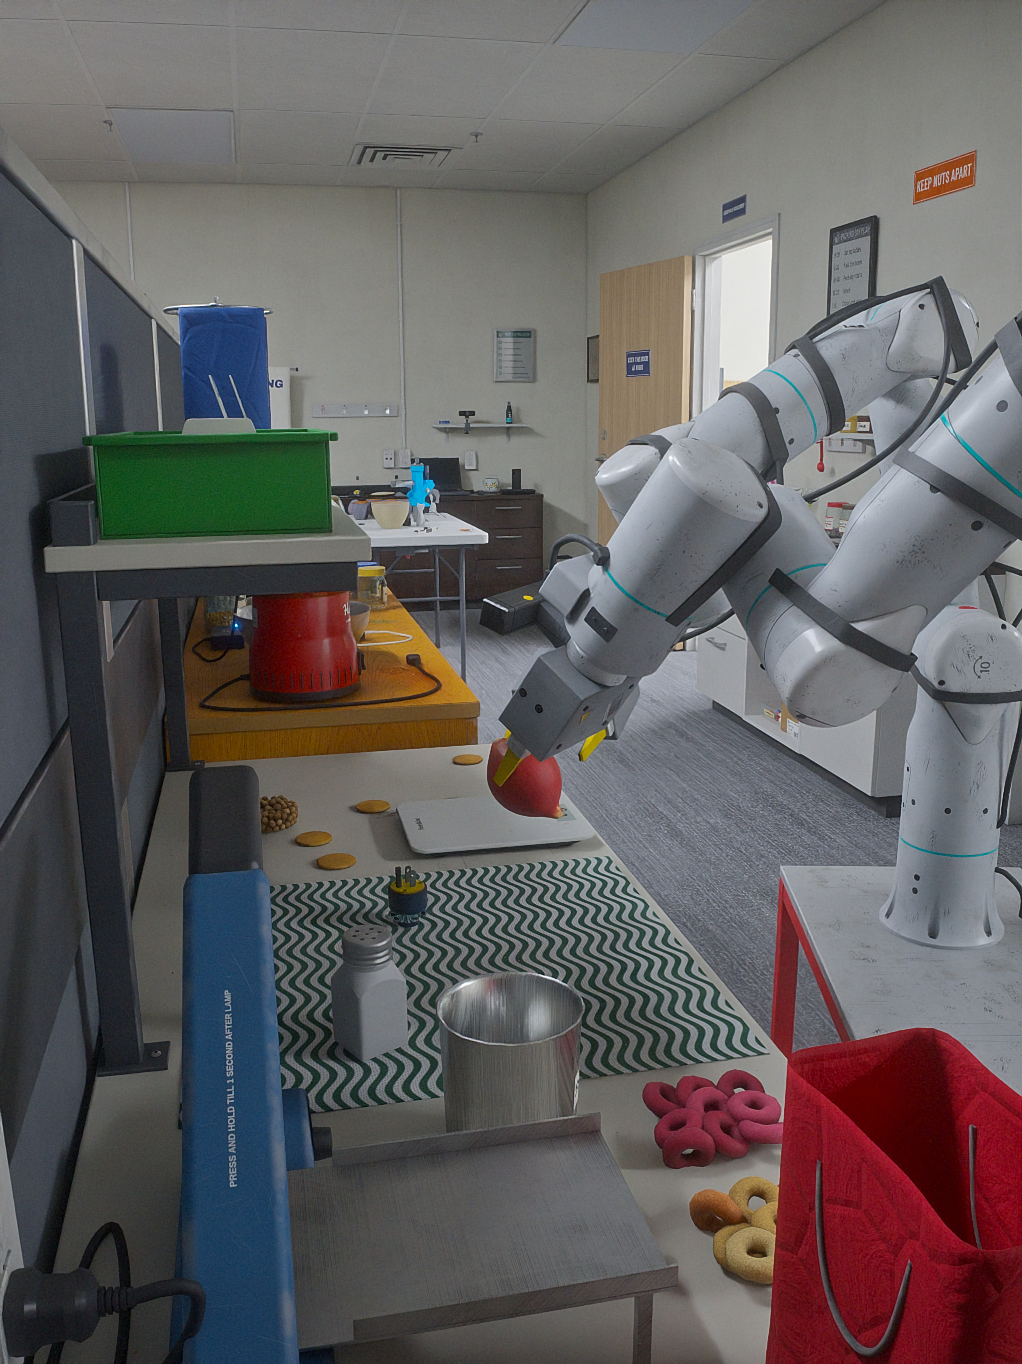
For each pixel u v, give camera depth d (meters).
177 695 1.640
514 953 1.088
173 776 1.635
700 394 5.965
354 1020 0.899
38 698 0.798
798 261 4.753
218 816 0.675
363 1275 0.588
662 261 5.973
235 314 1.204
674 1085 0.871
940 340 1.300
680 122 5.707
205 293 7.218
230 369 1.216
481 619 1.035
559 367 7.805
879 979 1.373
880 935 1.490
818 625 0.878
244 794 0.690
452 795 1.547
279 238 7.240
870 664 0.873
